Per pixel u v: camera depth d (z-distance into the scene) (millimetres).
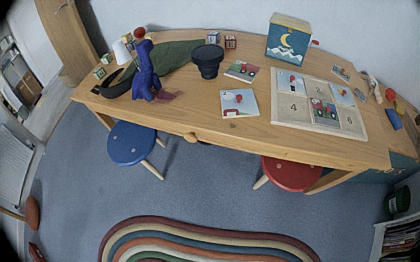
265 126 315
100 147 884
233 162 808
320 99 340
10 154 370
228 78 406
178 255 532
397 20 183
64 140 927
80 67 909
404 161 306
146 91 340
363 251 370
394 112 330
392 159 339
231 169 787
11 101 808
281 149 294
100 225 584
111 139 573
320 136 293
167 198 707
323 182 520
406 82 354
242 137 305
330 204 615
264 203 674
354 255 382
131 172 787
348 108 325
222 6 535
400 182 474
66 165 791
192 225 624
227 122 325
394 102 383
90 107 524
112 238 547
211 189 732
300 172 465
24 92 1168
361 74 498
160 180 762
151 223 625
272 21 356
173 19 637
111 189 721
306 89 361
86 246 479
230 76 406
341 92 354
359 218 516
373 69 464
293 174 464
